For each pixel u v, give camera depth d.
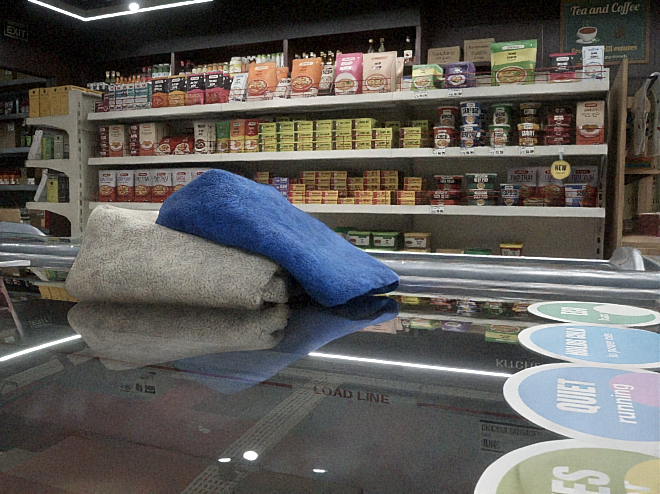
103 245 0.464
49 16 5.711
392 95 2.577
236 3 5.306
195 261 0.451
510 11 4.814
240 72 5.375
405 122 2.934
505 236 2.790
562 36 4.657
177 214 0.477
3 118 6.464
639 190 2.960
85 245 0.472
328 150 2.709
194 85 3.010
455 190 2.518
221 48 5.477
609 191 2.692
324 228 0.529
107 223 0.476
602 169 2.606
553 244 2.710
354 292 0.448
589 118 2.318
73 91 3.196
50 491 0.569
